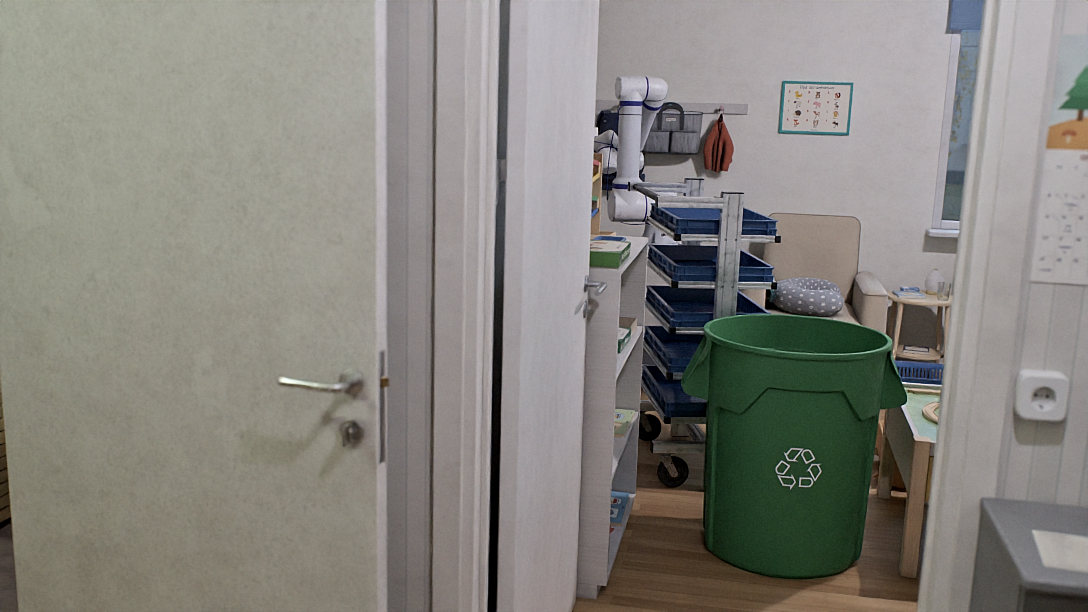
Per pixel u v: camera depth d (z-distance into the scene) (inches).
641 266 151.61
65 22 79.01
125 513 85.89
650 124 222.21
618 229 257.04
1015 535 69.32
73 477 87.07
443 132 78.86
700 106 246.96
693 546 146.87
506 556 91.49
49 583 90.20
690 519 156.29
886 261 245.89
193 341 80.44
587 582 130.18
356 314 75.21
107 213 80.95
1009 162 71.41
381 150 73.04
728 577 137.64
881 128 240.43
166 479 83.80
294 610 81.92
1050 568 64.48
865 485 140.13
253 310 78.09
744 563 139.16
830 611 129.26
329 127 73.19
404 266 82.04
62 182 81.86
